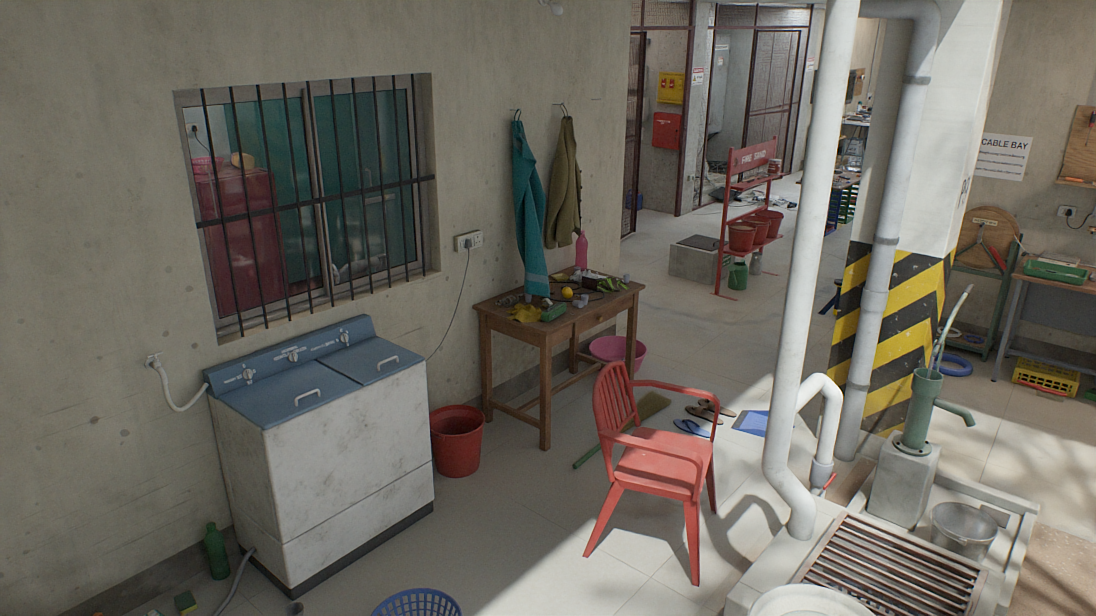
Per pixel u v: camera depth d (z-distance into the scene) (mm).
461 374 4059
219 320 2983
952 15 3106
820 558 2706
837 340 3872
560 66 4052
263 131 2802
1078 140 4560
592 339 5036
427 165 3568
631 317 4350
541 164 4138
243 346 2964
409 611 2830
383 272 3559
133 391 2659
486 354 4056
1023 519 3338
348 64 3012
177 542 2952
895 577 2391
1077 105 4523
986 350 5025
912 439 3240
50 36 2189
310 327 3196
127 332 2589
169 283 2663
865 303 3580
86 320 2472
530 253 3895
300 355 3086
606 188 4704
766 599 2075
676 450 2848
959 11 3085
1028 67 4633
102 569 2734
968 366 4896
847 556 2483
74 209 2359
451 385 4017
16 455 2406
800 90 10574
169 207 2594
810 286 2304
